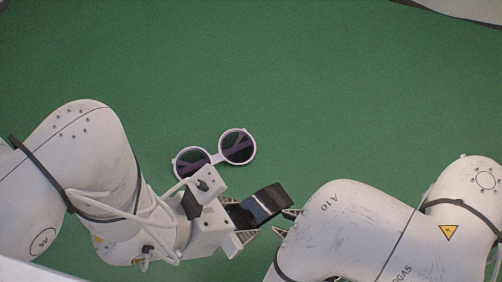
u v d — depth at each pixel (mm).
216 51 1233
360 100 1185
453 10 1281
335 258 557
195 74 1206
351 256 549
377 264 541
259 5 1293
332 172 1111
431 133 1153
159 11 1281
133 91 1185
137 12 1279
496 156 1132
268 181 1100
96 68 1209
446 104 1186
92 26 1261
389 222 544
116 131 563
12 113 1157
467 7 1266
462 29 1279
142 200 663
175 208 797
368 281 555
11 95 1177
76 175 535
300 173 1109
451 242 535
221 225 837
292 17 1279
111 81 1195
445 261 527
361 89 1197
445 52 1247
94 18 1271
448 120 1168
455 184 572
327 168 1114
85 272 1012
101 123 554
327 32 1262
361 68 1221
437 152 1134
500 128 1162
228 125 1153
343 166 1117
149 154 1121
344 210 552
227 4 1293
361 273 553
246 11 1284
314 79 1205
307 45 1245
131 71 1207
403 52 1243
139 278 1011
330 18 1280
